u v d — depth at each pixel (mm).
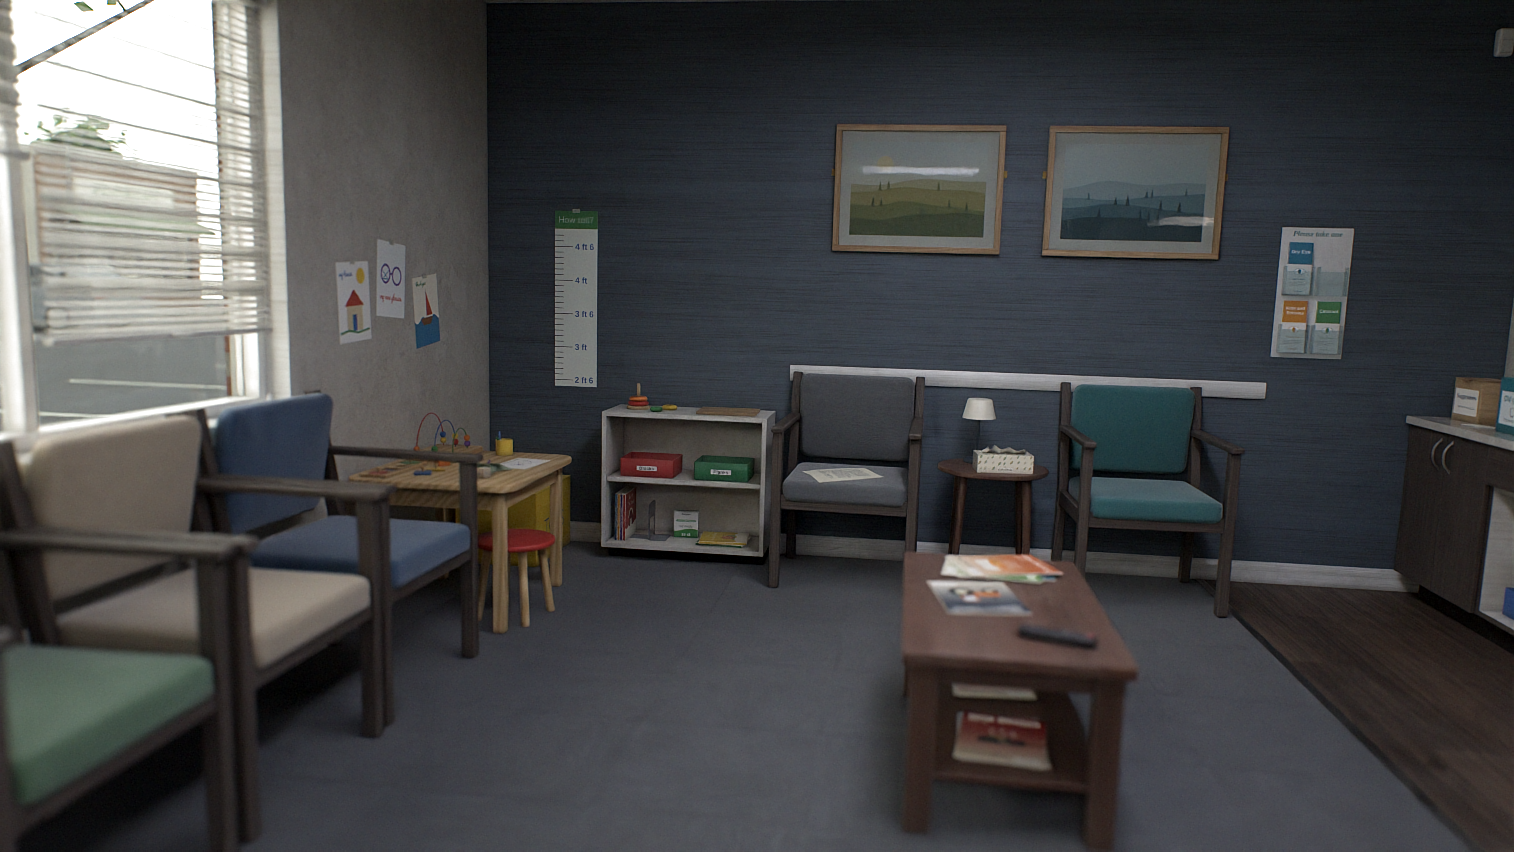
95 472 2332
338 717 2877
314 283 3413
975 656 2256
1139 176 4376
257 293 3187
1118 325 4477
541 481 3932
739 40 4537
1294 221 4329
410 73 3994
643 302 4743
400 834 2281
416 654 3376
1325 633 3855
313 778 2524
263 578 2576
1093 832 2287
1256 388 4421
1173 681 3326
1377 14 4188
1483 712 3143
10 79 2251
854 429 4568
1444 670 3498
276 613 2340
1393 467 4401
